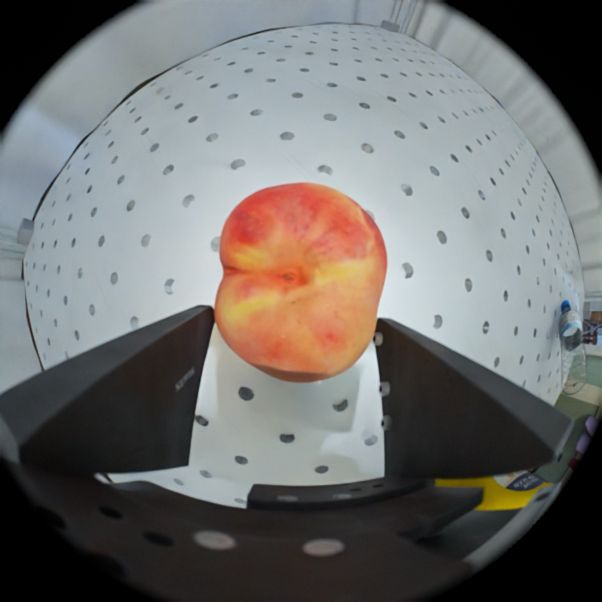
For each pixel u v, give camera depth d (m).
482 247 0.146
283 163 0.151
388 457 0.062
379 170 0.149
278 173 0.150
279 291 0.080
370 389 0.146
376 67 0.152
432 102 0.149
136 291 0.151
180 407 0.061
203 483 0.147
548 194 0.141
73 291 0.154
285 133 0.153
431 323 0.146
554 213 0.142
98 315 0.152
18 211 0.112
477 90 0.148
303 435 0.147
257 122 0.152
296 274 0.085
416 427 0.052
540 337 0.140
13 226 0.112
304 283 0.079
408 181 0.148
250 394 0.160
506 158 0.145
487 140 0.147
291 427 0.147
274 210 0.071
